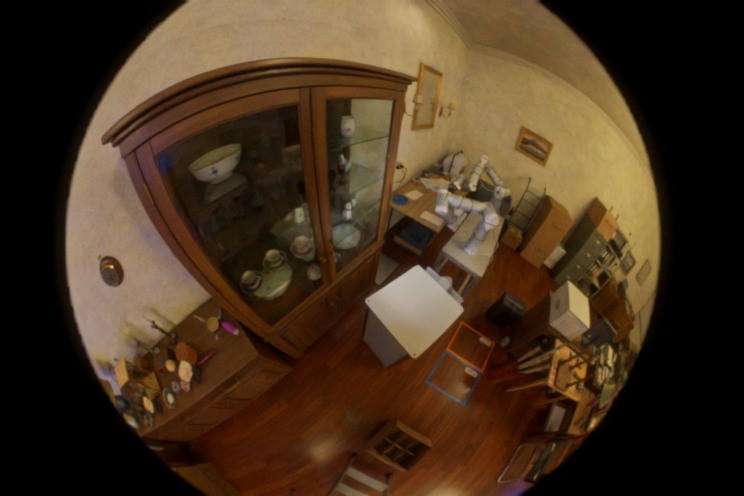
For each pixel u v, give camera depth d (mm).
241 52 362
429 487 439
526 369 942
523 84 1345
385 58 907
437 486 428
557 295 1033
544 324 1025
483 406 1057
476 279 1312
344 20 513
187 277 715
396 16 630
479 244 1348
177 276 654
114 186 196
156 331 552
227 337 747
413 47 968
